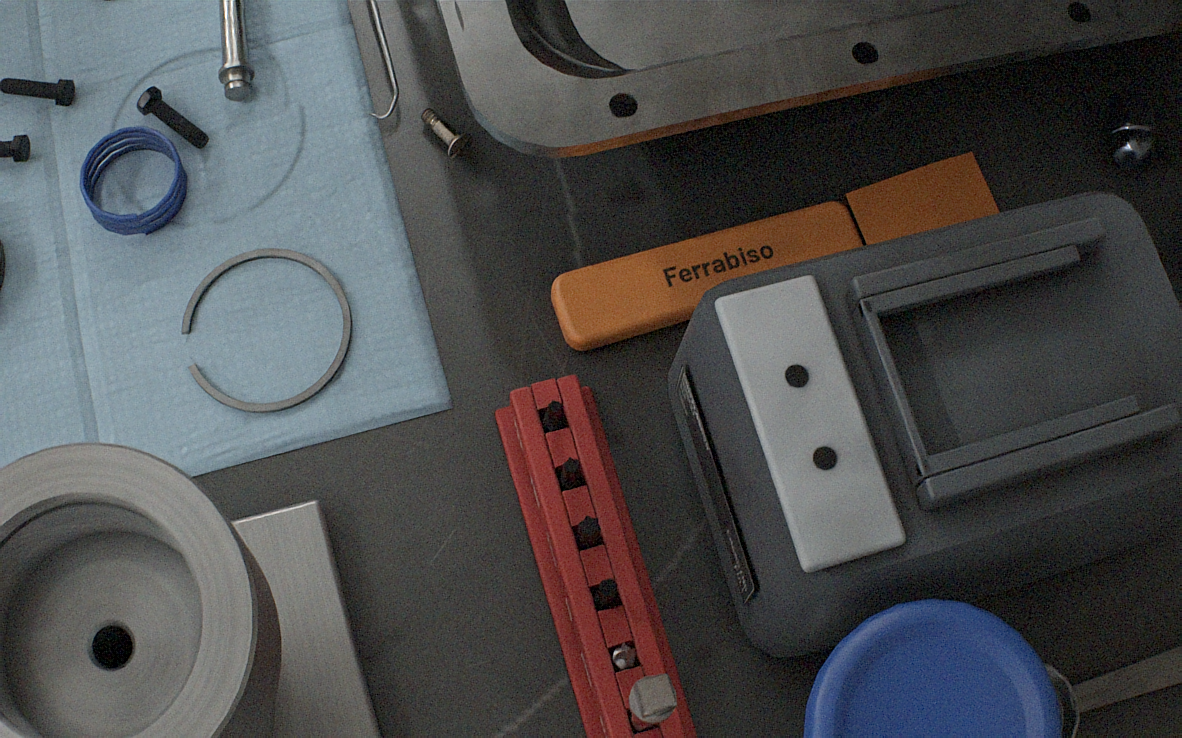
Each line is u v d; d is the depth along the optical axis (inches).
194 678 12.65
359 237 20.24
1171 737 18.49
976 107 21.38
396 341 19.78
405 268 20.12
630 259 19.85
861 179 20.89
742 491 16.91
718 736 18.31
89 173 20.10
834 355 16.67
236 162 20.54
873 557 16.11
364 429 19.37
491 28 18.60
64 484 13.15
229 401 19.31
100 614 13.96
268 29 21.26
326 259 20.11
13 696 13.63
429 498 19.13
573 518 18.40
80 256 19.98
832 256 17.45
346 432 19.34
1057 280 17.29
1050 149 21.22
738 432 16.83
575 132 18.16
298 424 19.35
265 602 13.52
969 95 21.44
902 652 15.75
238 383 19.49
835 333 16.93
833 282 17.13
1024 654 15.68
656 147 20.90
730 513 17.40
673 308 19.66
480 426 19.47
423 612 18.65
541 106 18.26
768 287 16.91
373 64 21.15
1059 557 17.76
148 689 13.75
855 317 16.87
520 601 18.76
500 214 20.46
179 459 19.12
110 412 19.28
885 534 16.03
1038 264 16.82
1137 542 18.71
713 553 19.06
